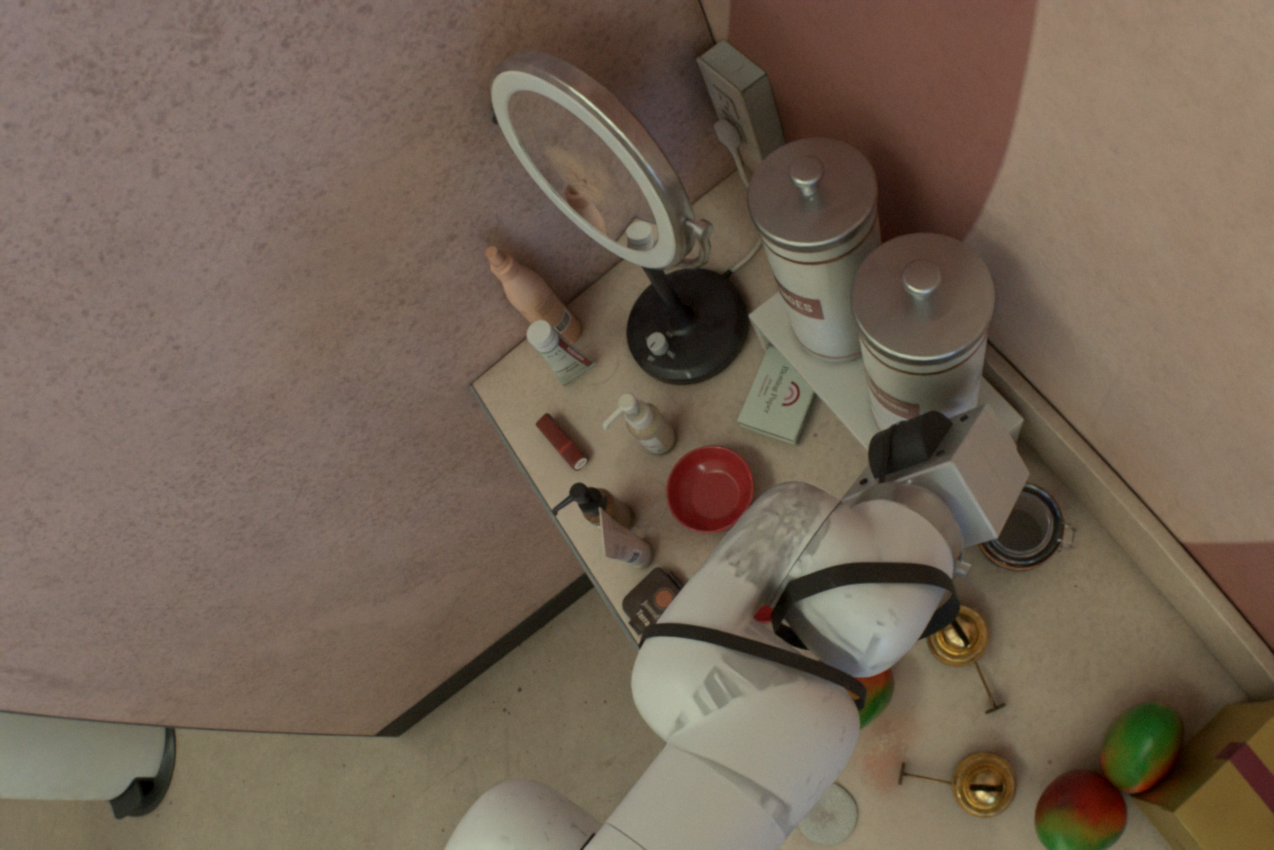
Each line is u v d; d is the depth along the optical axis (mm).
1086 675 679
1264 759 481
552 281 948
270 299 738
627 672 1663
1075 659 687
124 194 576
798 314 703
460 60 663
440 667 1624
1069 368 611
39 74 469
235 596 1052
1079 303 530
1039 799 624
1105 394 582
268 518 974
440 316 887
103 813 2014
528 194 825
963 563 482
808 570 447
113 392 704
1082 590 703
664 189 574
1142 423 556
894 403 619
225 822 1870
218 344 740
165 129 558
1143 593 683
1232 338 395
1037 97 416
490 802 476
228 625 1093
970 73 458
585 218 727
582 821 472
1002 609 723
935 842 679
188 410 776
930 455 510
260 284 719
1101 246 459
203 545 939
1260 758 483
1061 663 690
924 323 528
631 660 1668
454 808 1690
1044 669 694
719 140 920
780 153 609
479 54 668
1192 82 303
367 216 733
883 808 704
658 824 373
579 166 641
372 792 1765
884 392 614
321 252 733
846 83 617
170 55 519
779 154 609
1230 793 483
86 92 500
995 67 431
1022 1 368
